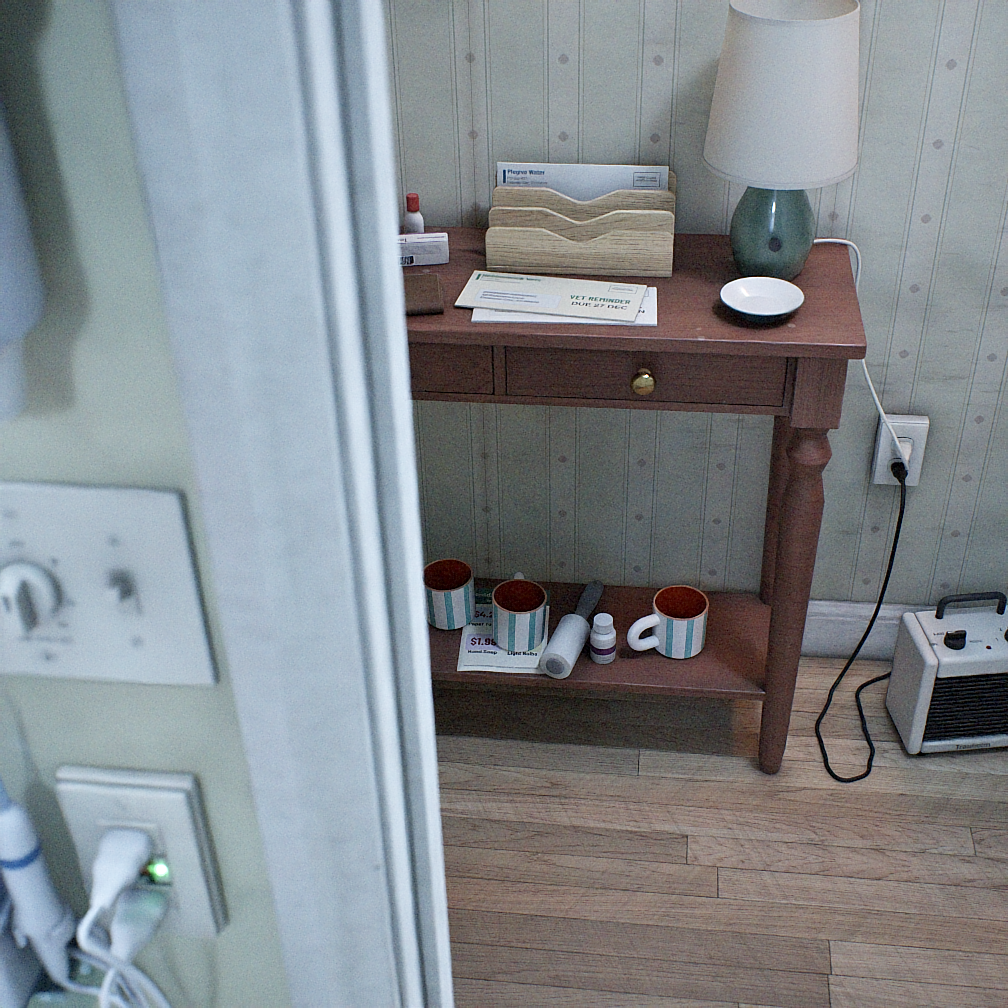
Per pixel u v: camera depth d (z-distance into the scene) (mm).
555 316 1784
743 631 2229
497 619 2173
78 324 555
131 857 694
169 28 464
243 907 760
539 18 1862
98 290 545
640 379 1782
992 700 2159
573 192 1937
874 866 2043
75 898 774
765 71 1656
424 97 1944
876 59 1840
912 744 2194
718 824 2117
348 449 575
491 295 1831
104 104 500
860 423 2162
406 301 1797
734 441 2208
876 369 2104
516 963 1918
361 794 679
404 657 689
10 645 657
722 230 2005
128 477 597
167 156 490
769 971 1898
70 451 593
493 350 1822
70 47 489
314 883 715
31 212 529
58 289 547
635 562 2372
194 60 470
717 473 2247
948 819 2114
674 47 1863
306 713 647
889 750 2237
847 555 2310
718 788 2177
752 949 1928
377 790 692
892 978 1885
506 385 1858
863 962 1907
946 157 1904
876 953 1918
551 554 2383
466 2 1861
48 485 601
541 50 1886
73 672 663
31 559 624
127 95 479
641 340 1742
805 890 2010
